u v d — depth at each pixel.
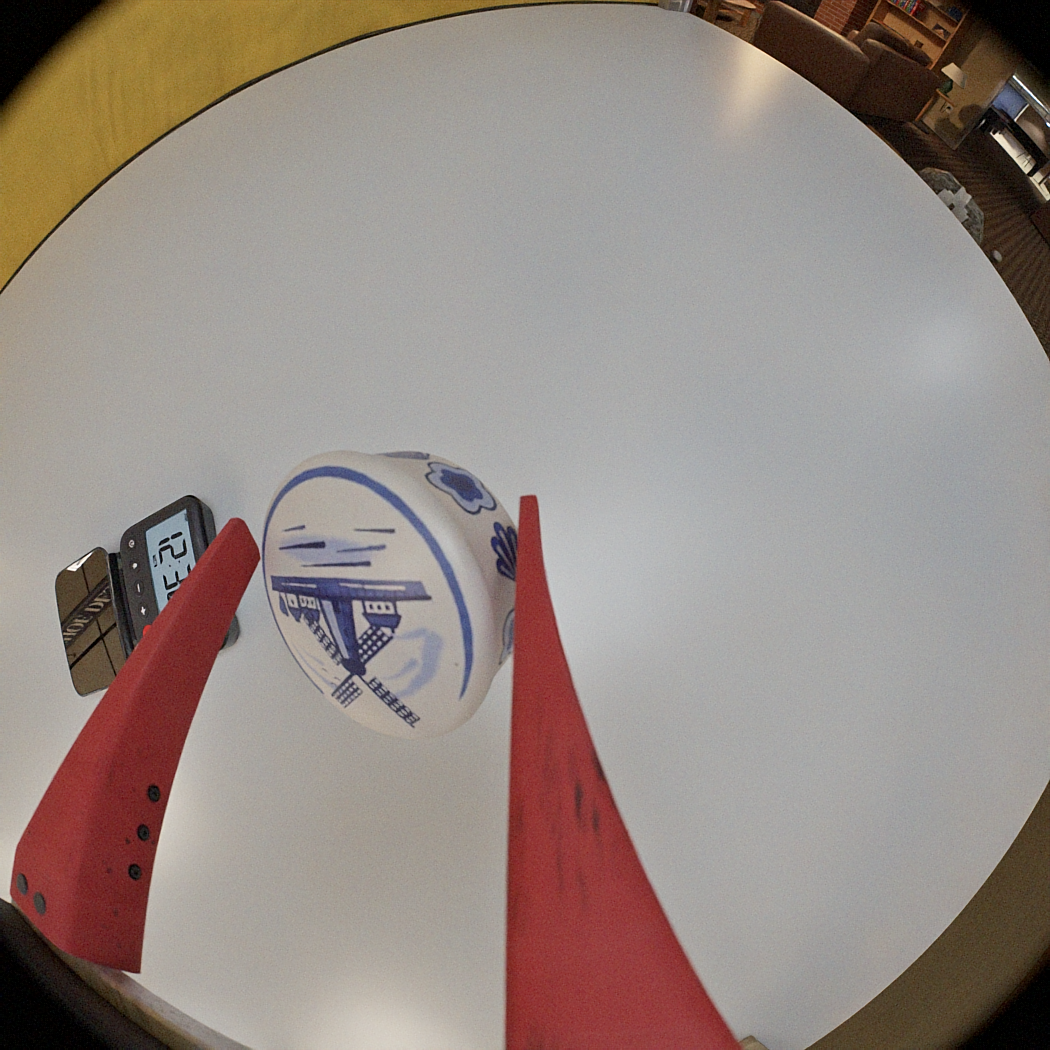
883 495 0.258
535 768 0.052
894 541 0.253
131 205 0.283
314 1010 0.166
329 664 0.100
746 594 0.241
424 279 0.266
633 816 0.215
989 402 0.289
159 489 0.232
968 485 0.267
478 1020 0.177
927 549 0.254
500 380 0.255
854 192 0.328
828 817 0.217
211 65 0.261
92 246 0.271
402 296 0.263
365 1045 0.160
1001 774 0.222
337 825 0.204
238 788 0.203
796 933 0.197
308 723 0.215
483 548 0.092
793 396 0.266
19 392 0.237
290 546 0.096
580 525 0.242
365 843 0.203
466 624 0.084
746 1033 0.172
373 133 0.299
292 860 0.197
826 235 0.304
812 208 0.311
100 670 0.189
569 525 0.242
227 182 0.285
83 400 0.239
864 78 1.223
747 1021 0.176
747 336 0.272
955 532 0.258
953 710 0.233
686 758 0.222
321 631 0.096
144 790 0.054
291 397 0.247
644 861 0.210
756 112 0.346
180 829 0.191
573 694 0.061
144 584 0.202
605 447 0.251
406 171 0.287
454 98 0.314
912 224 0.332
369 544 0.086
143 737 0.058
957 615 0.246
